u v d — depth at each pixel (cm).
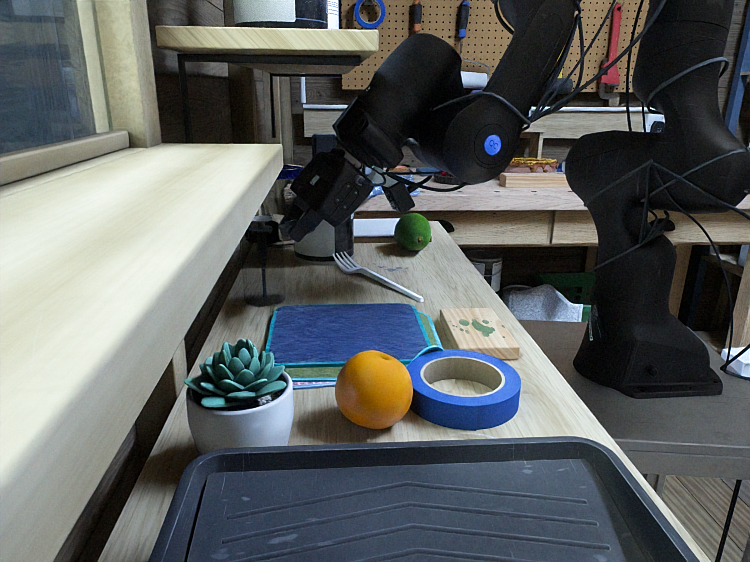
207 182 31.2
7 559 7.7
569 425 51.7
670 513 41.2
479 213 181.4
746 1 224.1
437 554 31.5
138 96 46.5
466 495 35.3
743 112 238.6
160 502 41.6
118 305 13.8
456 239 183.7
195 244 19.1
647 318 86.2
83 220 22.2
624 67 222.3
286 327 69.6
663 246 84.0
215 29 50.7
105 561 36.5
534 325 112.8
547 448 38.3
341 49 52.0
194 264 18.3
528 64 68.8
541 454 38.4
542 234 185.4
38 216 22.8
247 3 60.7
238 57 56.7
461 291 85.4
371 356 49.6
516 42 68.8
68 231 20.6
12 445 8.4
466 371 59.2
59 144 35.8
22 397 9.7
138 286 15.1
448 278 91.1
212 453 36.7
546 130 229.2
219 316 75.1
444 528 33.0
